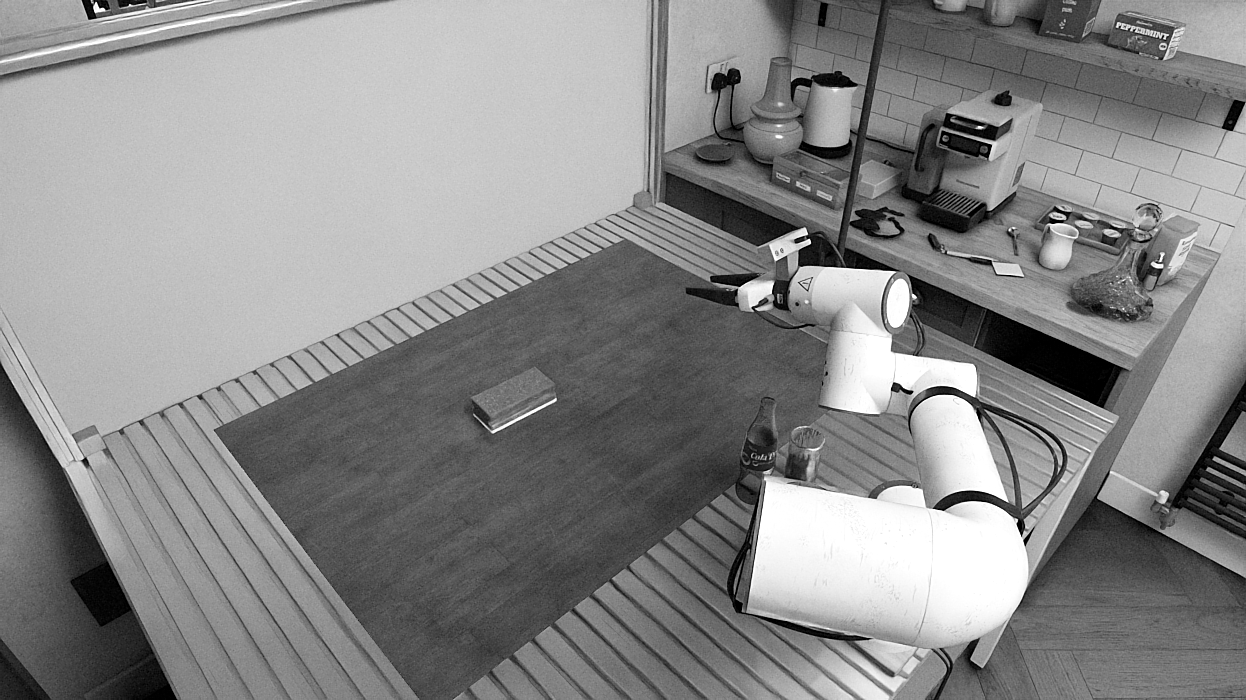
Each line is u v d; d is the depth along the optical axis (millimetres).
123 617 1838
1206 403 2161
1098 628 2136
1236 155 1864
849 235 2036
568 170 2001
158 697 1972
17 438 1496
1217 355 2090
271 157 1461
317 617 1161
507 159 1850
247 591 1197
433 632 1142
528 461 1422
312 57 1430
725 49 2447
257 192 1472
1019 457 1431
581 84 1903
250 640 1142
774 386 1592
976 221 2060
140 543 1268
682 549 1265
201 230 1430
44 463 1554
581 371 1630
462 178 1785
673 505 1339
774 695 1078
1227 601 2199
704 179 2330
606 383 1599
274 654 1111
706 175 2324
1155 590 2233
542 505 1339
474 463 1418
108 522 1302
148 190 1336
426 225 1774
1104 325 1714
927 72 2350
